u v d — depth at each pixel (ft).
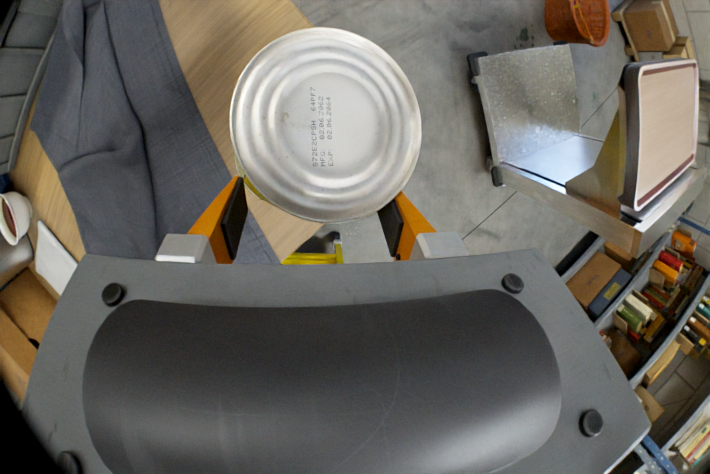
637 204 1.671
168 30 0.665
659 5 2.691
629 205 1.696
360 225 4.185
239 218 0.343
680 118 1.551
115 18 0.562
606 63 4.149
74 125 0.636
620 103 1.443
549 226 5.116
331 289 0.186
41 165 0.617
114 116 0.682
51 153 0.623
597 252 5.061
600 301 4.306
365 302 0.182
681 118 1.556
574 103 3.526
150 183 0.801
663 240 3.754
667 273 3.391
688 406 1.966
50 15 0.330
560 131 3.631
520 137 3.512
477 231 4.706
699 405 1.423
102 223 0.806
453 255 0.269
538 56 3.155
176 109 0.772
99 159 0.671
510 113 3.359
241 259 1.015
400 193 0.380
